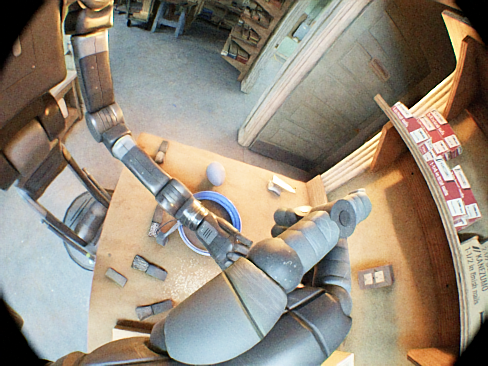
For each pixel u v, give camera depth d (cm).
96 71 23.8
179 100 187.3
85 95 25.6
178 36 279.9
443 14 10.6
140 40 214.2
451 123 27.1
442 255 24.1
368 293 41.3
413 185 36.7
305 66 117.2
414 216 35.8
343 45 94.4
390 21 67.6
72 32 14.3
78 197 73.7
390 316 31.4
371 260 44.8
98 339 19.2
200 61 258.7
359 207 7.0
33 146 19.6
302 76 126.2
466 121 22.4
